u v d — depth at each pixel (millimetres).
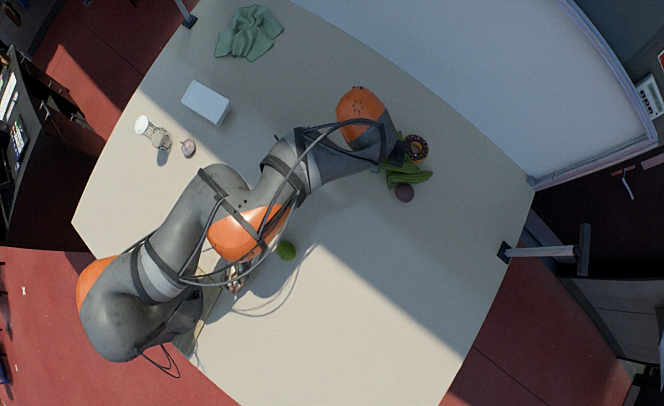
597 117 553
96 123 1786
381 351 947
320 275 974
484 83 821
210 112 970
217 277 972
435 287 970
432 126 1032
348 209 998
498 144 1012
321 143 598
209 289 950
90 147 1292
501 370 1609
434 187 1007
